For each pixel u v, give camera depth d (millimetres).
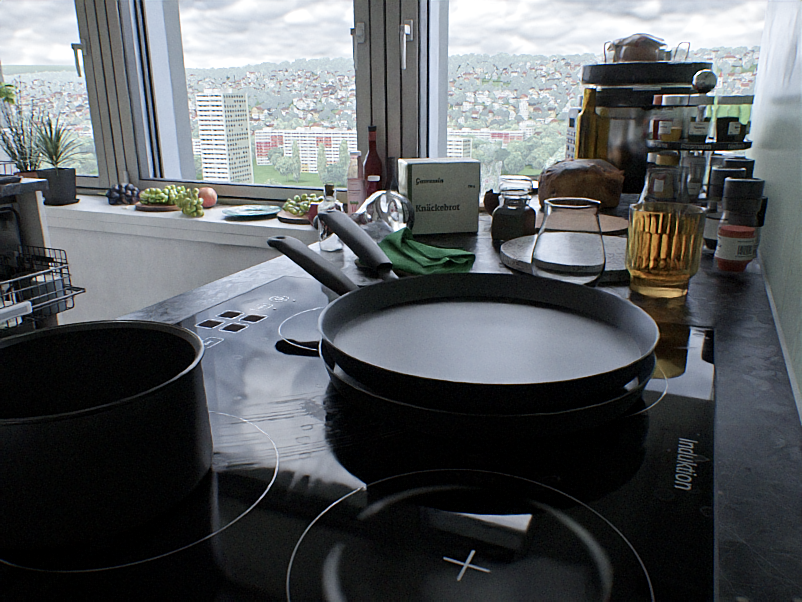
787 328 617
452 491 399
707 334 654
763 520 370
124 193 2817
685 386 539
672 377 556
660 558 340
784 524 366
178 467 378
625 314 590
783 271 693
